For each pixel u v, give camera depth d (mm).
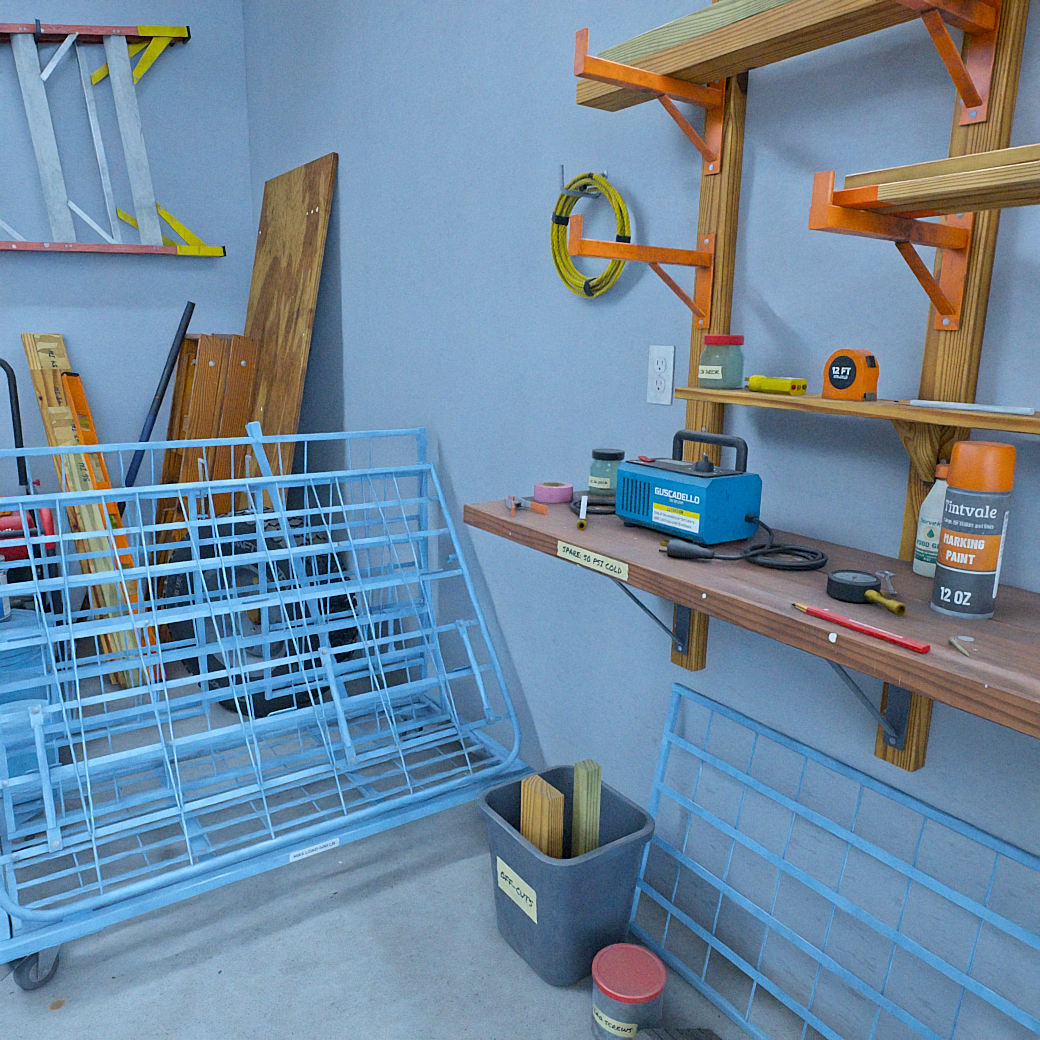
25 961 1523
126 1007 1510
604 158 1711
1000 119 1049
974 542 942
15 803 1935
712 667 1614
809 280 1343
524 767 2116
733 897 1525
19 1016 1485
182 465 3132
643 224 1639
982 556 943
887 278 1233
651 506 1325
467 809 2163
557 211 1758
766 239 1403
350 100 2663
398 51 2372
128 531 1876
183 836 1800
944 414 1033
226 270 3554
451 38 2137
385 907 1787
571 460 1912
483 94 2045
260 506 2115
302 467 3401
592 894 1539
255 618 3015
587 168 1758
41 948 1500
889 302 1234
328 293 2981
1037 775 1132
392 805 1887
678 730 1713
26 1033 1450
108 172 3238
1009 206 914
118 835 1799
